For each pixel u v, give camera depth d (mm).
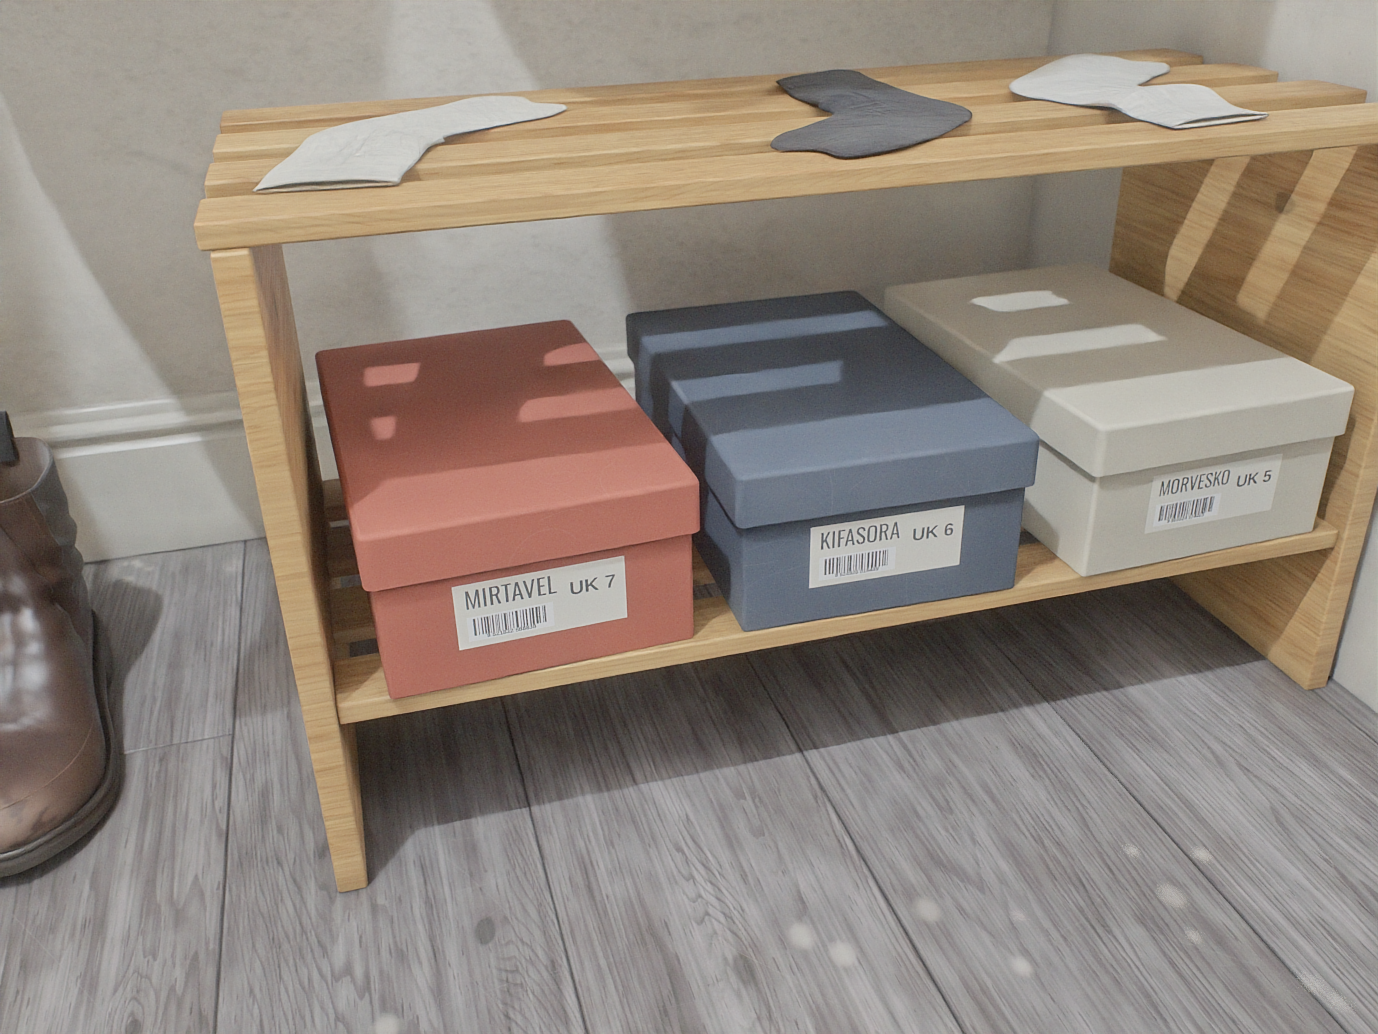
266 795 856
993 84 877
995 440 760
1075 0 1141
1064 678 957
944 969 711
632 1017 686
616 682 964
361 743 904
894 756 879
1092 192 1159
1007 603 823
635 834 814
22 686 847
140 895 775
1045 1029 674
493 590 711
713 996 698
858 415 798
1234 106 770
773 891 767
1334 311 854
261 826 828
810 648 1000
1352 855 784
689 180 640
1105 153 697
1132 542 827
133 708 947
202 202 618
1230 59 959
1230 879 768
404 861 796
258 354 613
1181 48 1011
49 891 780
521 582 715
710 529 823
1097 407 801
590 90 889
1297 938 726
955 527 782
